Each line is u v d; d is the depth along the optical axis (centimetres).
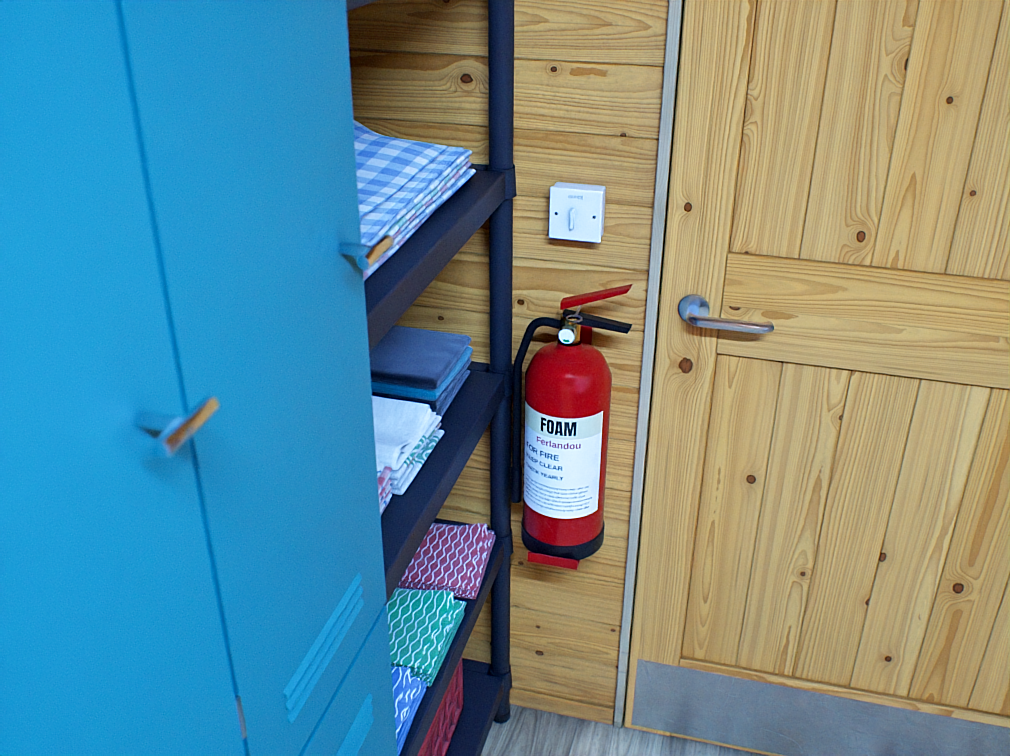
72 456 54.0
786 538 180.6
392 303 114.1
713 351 166.2
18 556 50.7
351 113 83.8
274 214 72.9
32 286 49.2
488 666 209.3
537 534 174.7
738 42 142.8
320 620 91.6
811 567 182.1
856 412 165.6
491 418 167.0
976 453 163.3
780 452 172.8
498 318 168.0
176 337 62.6
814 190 150.7
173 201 60.2
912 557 175.5
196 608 69.2
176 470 64.4
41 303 50.0
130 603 61.2
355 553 98.2
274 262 73.9
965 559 172.9
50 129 49.0
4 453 48.8
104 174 53.5
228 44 63.8
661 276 165.2
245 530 74.9
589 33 148.9
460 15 152.7
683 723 206.7
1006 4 132.4
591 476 168.2
